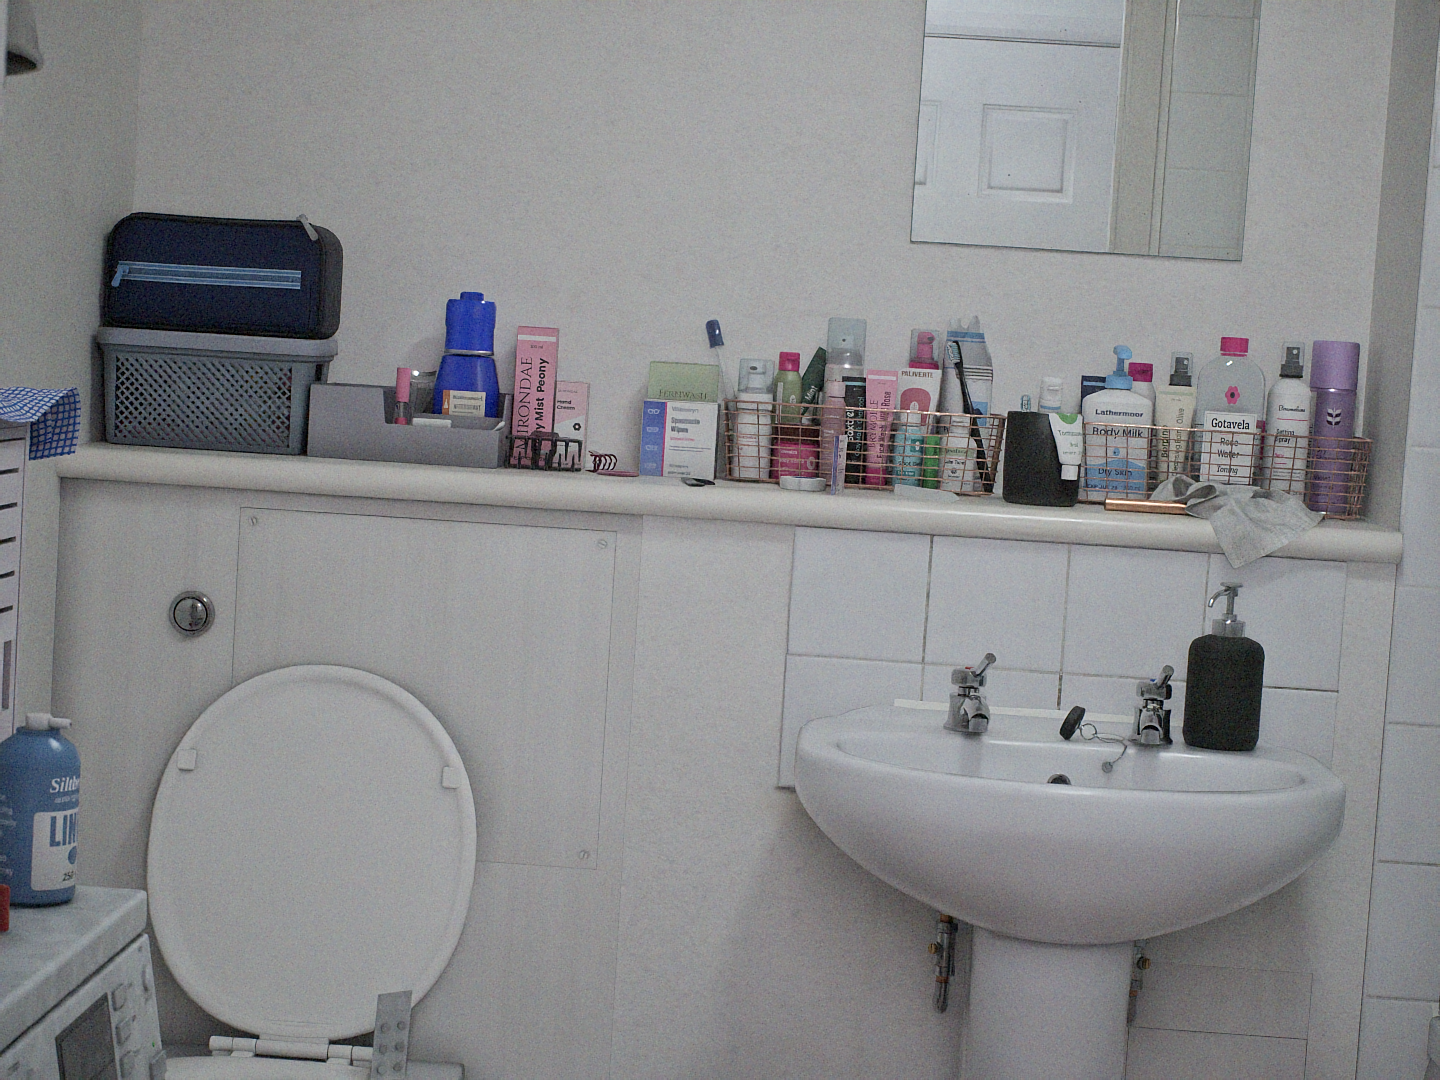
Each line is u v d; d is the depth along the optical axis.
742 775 3.131
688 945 3.147
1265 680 3.088
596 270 3.362
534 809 3.145
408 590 3.134
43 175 2.999
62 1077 1.601
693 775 3.133
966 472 3.240
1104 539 3.072
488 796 3.147
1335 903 3.110
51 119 3.015
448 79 3.353
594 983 3.156
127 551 3.145
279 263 3.231
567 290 3.365
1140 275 3.332
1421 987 3.113
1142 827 2.664
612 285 3.362
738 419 3.258
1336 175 3.313
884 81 3.330
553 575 3.125
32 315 2.992
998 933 2.817
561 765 3.140
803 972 3.144
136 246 3.241
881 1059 3.147
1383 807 3.101
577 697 3.134
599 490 3.092
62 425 2.267
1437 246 3.054
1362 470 3.312
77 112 3.113
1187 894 2.713
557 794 3.143
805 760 2.819
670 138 3.346
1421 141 3.092
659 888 3.144
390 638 3.139
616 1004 3.156
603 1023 3.159
